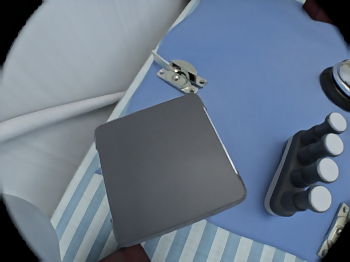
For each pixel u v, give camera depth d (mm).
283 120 197
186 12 301
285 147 183
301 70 230
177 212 121
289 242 143
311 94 210
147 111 155
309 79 222
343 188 159
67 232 156
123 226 119
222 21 283
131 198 126
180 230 155
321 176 102
